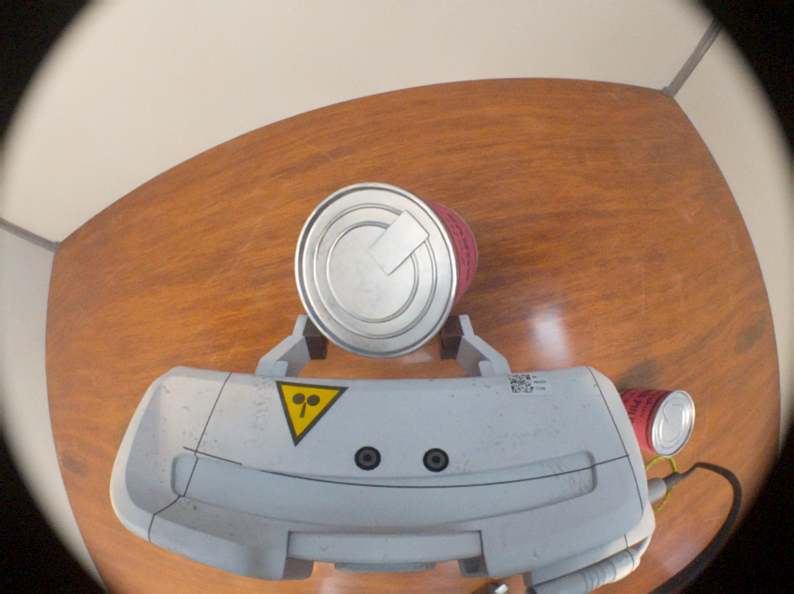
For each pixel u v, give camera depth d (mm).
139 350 366
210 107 365
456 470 77
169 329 369
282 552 53
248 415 88
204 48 263
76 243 451
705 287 312
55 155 263
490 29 330
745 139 258
